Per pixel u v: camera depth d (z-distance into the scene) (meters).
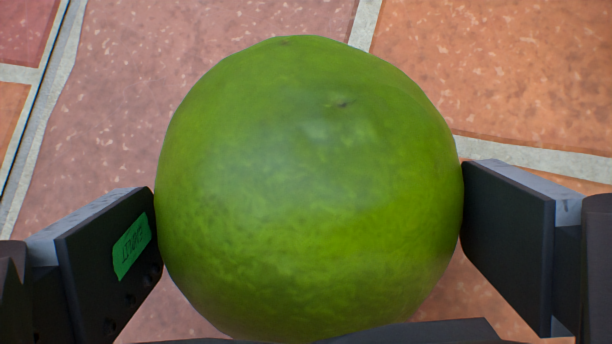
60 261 0.065
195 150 0.076
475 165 0.090
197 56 0.160
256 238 0.071
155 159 0.153
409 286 0.080
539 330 0.068
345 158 0.073
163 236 0.084
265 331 0.081
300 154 0.072
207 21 0.163
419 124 0.081
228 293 0.077
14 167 0.160
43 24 0.170
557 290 0.065
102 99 0.160
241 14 0.162
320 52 0.084
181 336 0.139
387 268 0.075
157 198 0.087
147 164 0.153
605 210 0.055
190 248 0.078
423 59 0.151
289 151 0.071
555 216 0.064
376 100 0.078
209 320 0.089
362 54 0.089
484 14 0.153
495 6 0.153
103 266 0.076
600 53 0.145
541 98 0.144
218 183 0.073
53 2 0.172
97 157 0.156
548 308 0.067
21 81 0.167
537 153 0.142
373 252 0.073
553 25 0.149
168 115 0.156
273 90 0.076
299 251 0.071
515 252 0.075
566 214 0.064
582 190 0.137
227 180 0.072
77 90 0.162
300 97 0.075
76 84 0.163
